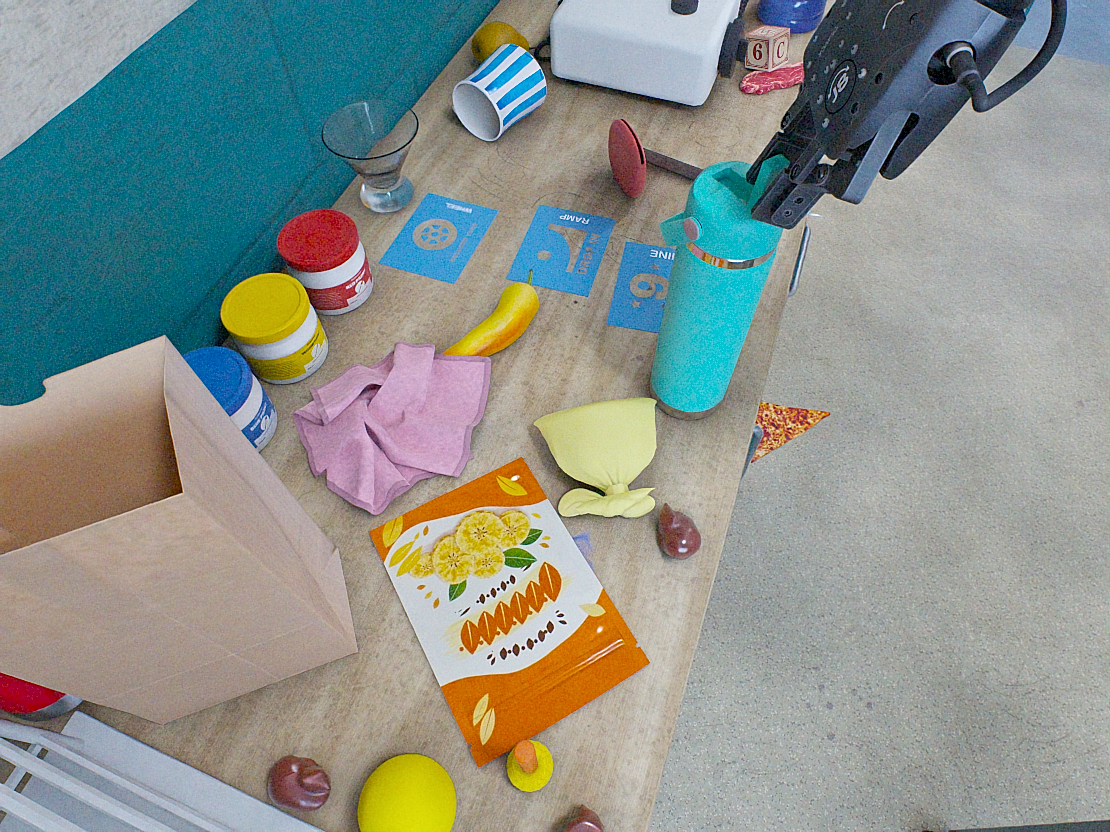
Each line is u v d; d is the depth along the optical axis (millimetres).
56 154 489
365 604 567
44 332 523
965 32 303
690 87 881
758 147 883
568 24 874
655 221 809
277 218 745
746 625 1406
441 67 984
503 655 541
